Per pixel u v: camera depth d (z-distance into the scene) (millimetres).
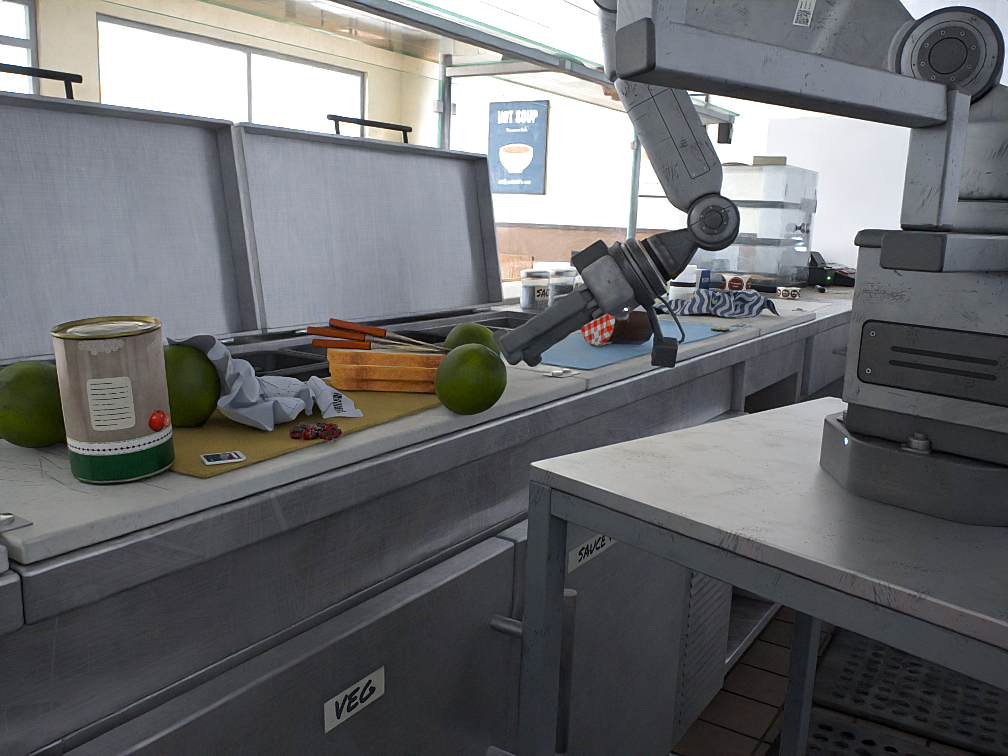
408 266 1811
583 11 7050
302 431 767
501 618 999
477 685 996
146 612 657
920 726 1973
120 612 638
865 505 690
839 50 728
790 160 4098
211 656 716
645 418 1415
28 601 524
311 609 810
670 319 1830
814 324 2066
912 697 2096
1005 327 629
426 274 1860
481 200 2023
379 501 873
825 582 572
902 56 699
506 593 1023
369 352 963
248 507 660
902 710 2037
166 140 1339
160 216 1326
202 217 1390
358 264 1687
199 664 707
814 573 577
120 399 616
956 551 598
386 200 1761
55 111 1193
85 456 624
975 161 678
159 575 601
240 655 743
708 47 403
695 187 812
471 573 953
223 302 1418
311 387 835
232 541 651
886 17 708
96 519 564
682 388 1536
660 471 763
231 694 684
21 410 673
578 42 7622
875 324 698
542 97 7891
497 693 1038
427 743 925
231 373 786
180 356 759
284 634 785
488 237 2027
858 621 558
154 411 637
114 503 594
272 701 721
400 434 814
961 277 648
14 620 517
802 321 1991
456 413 899
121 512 578
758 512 665
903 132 3821
